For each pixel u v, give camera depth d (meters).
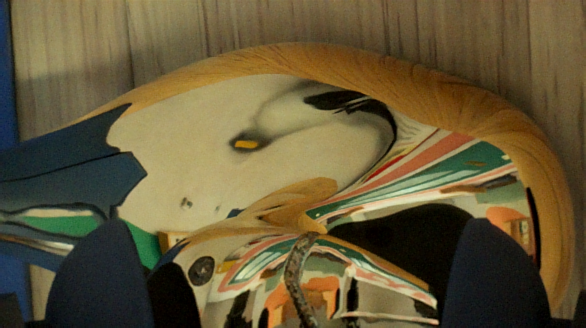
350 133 0.247
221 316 0.205
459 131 0.242
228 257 0.208
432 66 0.271
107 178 0.269
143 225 0.260
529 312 0.207
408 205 0.235
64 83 0.333
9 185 0.286
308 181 0.242
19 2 0.336
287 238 0.209
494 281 0.205
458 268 0.205
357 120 0.249
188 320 0.207
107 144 0.273
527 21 0.258
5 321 0.205
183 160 0.258
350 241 0.234
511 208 0.237
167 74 0.282
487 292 0.203
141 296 0.203
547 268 0.241
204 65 0.275
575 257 0.261
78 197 0.273
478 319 0.201
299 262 0.208
